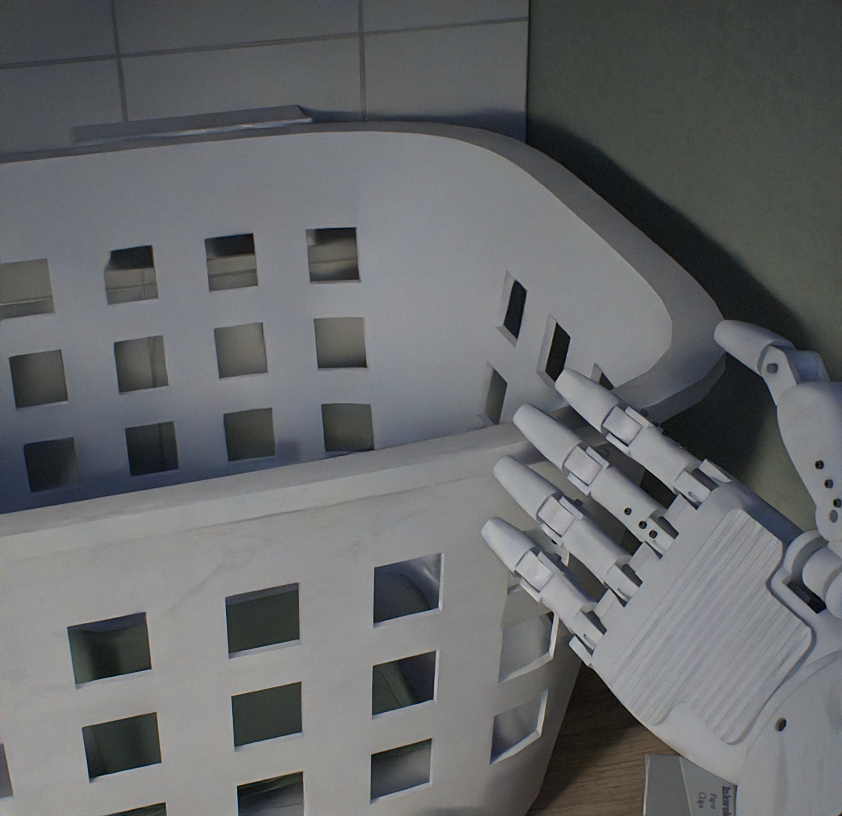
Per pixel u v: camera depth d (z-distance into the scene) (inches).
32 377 39.94
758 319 29.89
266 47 37.66
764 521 18.96
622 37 34.04
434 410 37.08
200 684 24.52
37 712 23.80
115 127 37.09
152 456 42.03
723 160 30.30
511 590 25.91
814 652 17.46
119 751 30.81
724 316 31.27
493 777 28.82
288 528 23.17
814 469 17.86
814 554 18.00
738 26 28.92
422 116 39.66
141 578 22.86
